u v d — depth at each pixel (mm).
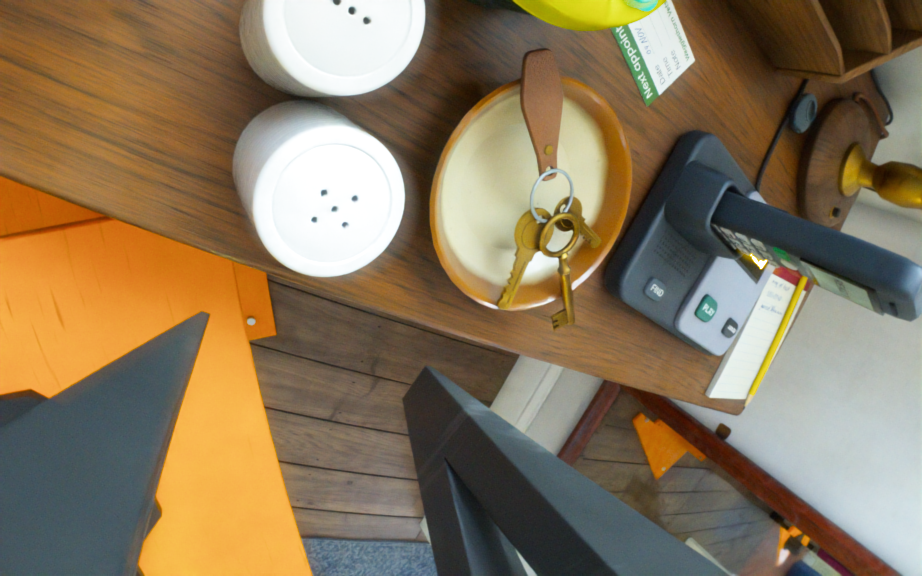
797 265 265
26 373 292
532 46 259
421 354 1306
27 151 171
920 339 689
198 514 397
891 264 205
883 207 788
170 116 196
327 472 1311
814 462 774
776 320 485
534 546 63
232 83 203
